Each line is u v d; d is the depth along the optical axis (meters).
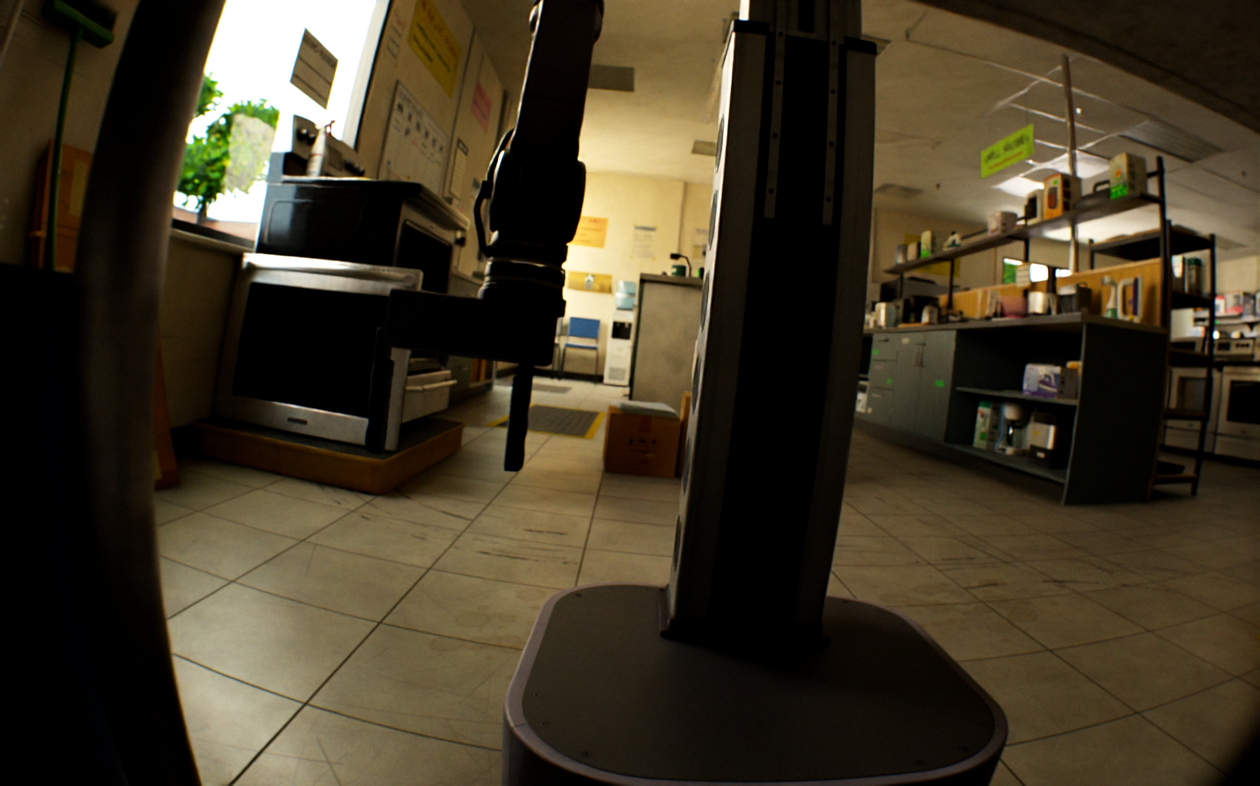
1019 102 4.706
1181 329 8.777
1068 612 1.280
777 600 0.647
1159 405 2.627
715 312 0.658
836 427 0.655
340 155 2.665
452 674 0.921
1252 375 3.903
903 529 2.167
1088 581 1.499
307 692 0.755
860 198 0.663
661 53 5.012
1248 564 1.415
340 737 0.669
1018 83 4.372
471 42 4.682
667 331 3.386
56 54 1.024
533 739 0.414
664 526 2.034
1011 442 3.994
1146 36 0.202
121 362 0.178
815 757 0.411
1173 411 2.731
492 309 0.496
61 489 0.205
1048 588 1.473
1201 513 2.247
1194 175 5.058
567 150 0.529
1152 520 2.195
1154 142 4.663
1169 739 0.634
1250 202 5.190
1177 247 2.952
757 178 0.662
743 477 0.652
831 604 0.759
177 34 0.181
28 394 0.184
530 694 0.483
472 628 1.112
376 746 0.673
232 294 2.146
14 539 0.169
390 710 0.771
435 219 2.616
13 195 0.986
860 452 4.205
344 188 2.198
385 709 0.770
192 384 1.914
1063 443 2.986
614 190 9.142
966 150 6.138
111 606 0.168
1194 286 2.808
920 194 8.090
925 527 2.201
